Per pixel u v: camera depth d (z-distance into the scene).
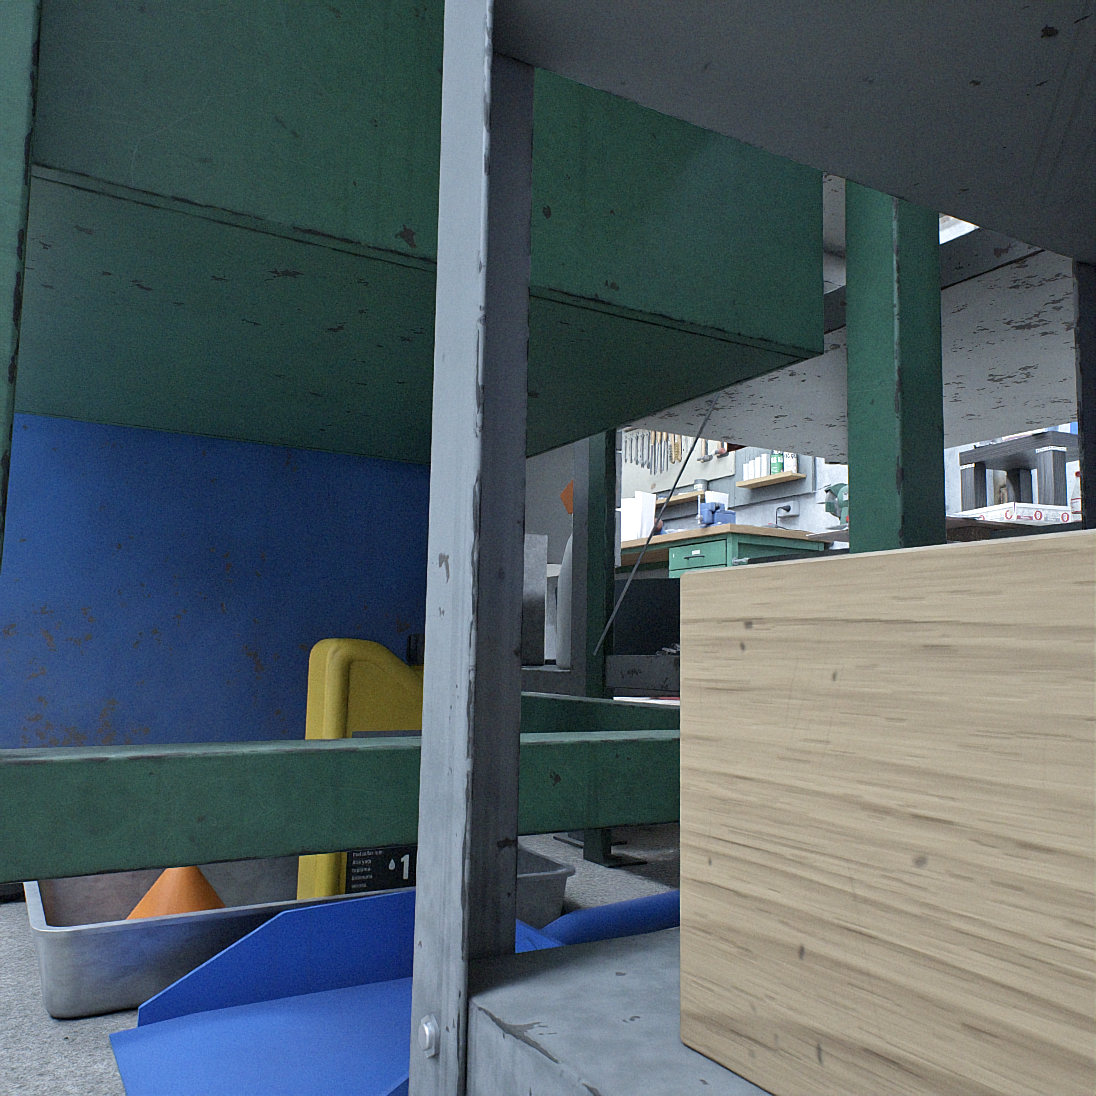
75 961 0.571
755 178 0.571
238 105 0.420
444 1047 0.279
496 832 0.319
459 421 0.302
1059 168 0.419
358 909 0.627
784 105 0.374
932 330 0.574
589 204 0.509
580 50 0.342
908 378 0.560
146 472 0.862
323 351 0.599
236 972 0.587
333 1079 0.488
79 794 0.329
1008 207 0.454
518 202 0.345
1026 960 0.169
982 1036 0.175
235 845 0.352
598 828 0.429
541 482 1.941
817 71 0.353
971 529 2.924
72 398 0.727
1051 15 0.323
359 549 0.957
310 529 0.933
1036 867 0.168
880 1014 0.194
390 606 0.971
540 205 0.493
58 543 0.826
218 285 0.496
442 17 0.474
